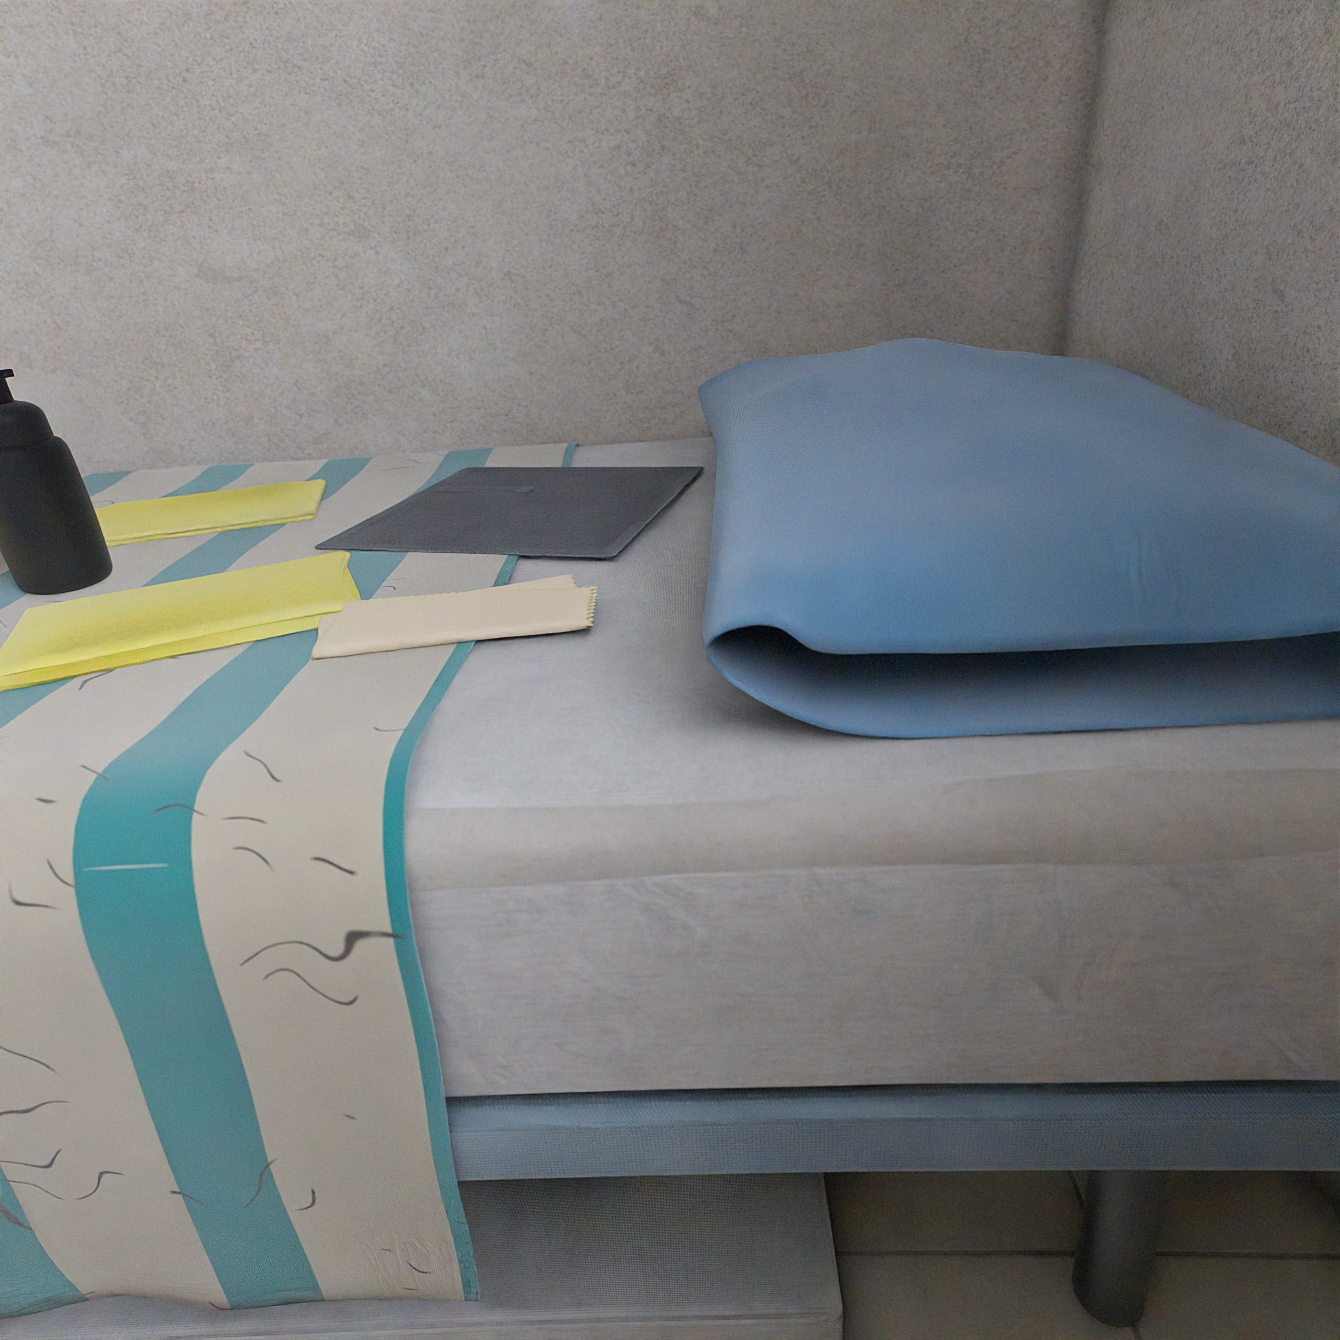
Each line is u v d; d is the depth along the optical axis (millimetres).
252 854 455
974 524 496
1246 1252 721
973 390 640
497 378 1243
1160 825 430
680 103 1096
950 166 1117
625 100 1096
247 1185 542
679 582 705
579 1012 487
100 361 1250
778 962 467
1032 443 547
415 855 452
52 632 674
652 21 1062
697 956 467
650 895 452
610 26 1065
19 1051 501
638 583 711
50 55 1098
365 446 1290
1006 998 471
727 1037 491
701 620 637
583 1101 521
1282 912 443
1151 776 441
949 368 724
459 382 1247
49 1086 511
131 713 561
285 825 457
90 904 461
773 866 444
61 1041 497
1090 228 1106
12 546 752
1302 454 567
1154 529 485
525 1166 532
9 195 1165
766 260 1168
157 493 1097
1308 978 459
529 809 456
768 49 1070
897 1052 492
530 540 814
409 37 1076
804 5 1051
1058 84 1078
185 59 1094
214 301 1211
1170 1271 711
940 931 454
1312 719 463
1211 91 843
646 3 1054
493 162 1129
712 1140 518
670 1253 688
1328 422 704
